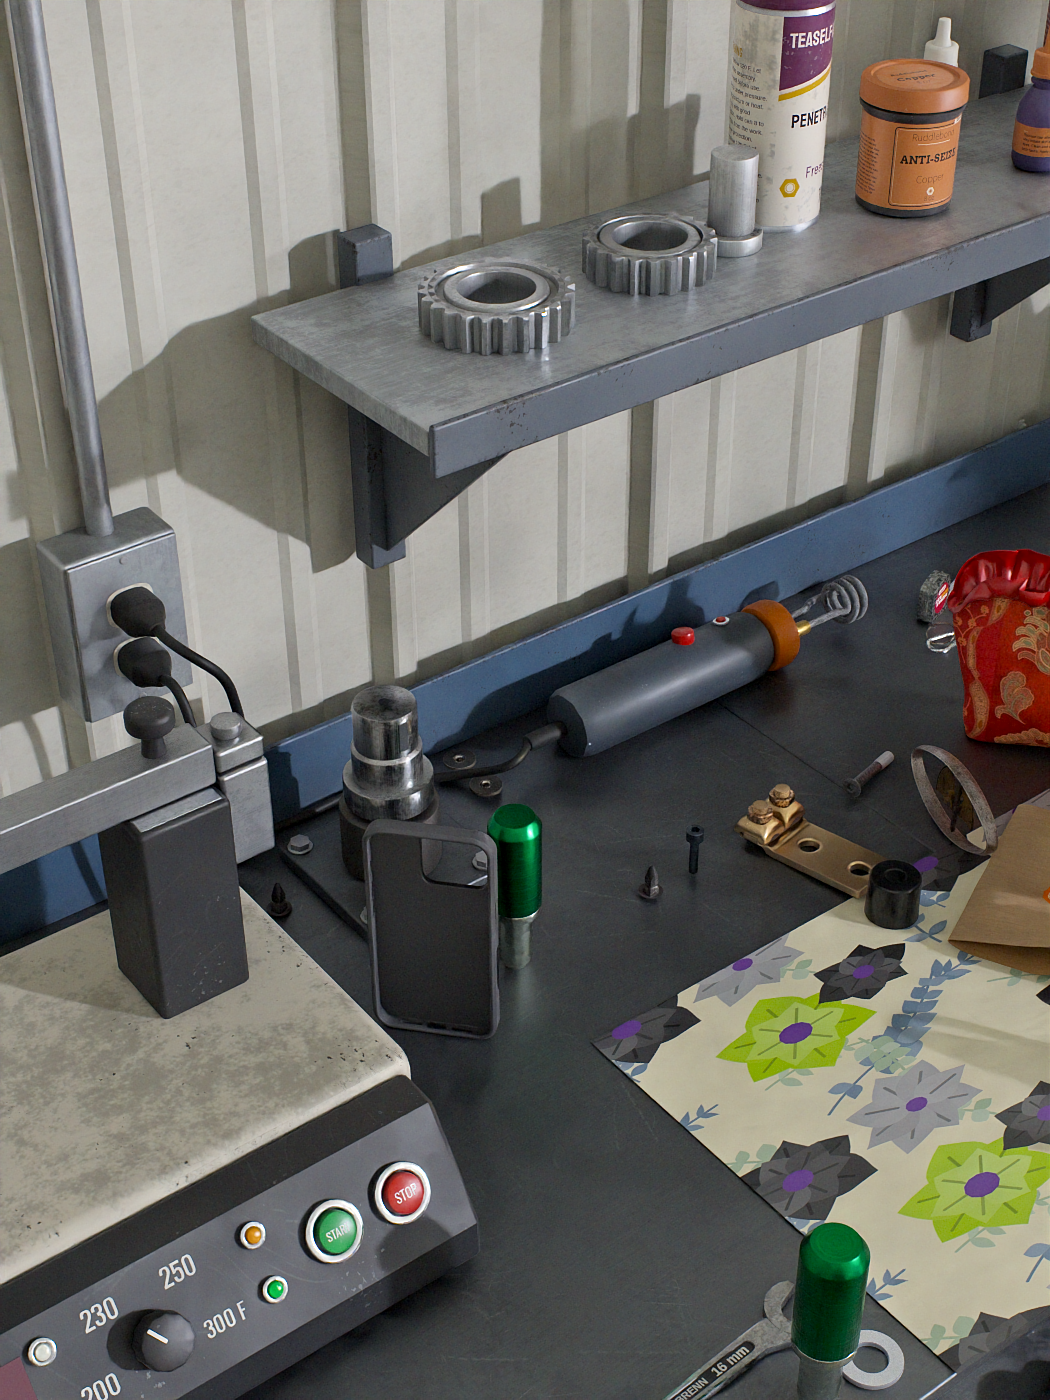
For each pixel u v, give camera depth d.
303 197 1.356
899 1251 1.206
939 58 1.497
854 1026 1.359
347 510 1.504
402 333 1.303
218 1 1.253
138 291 1.308
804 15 1.349
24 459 1.314
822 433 1.798
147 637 1.360
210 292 1.346
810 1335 1.071
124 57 1.228
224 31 1.265
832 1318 1.058
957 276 1.418
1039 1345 1.995
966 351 1.870
